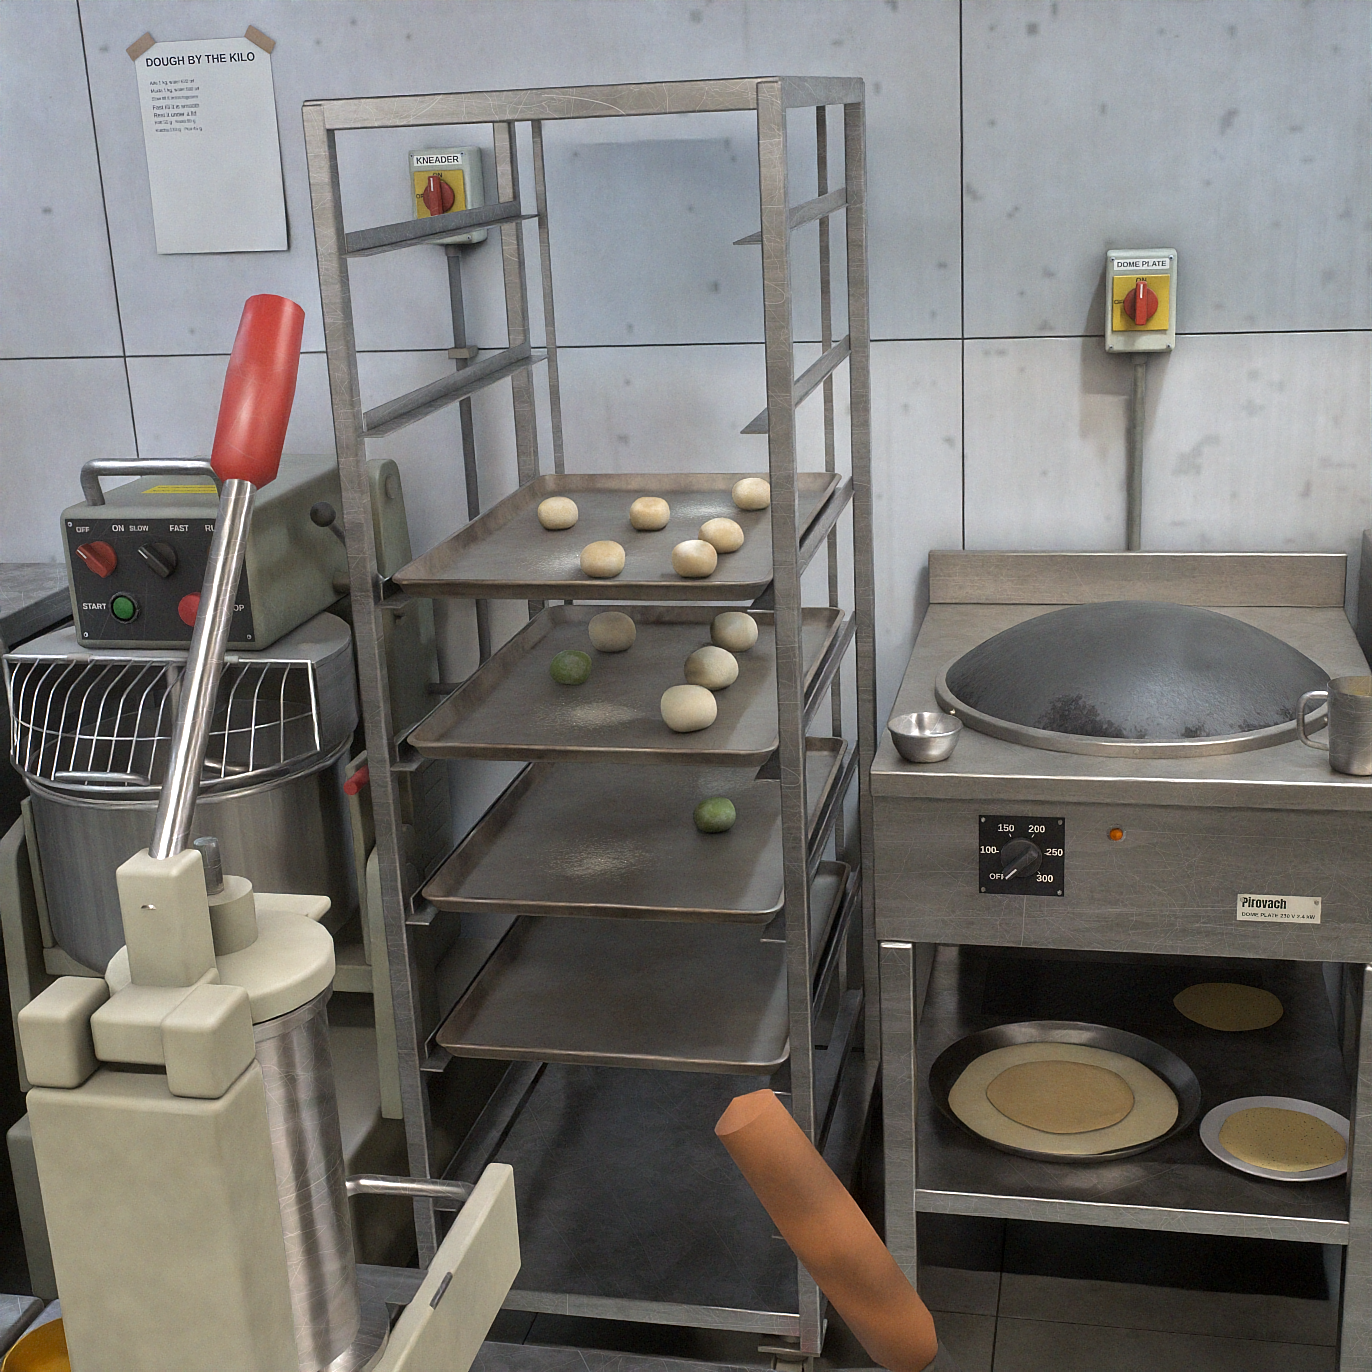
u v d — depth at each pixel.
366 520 1.977
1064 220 2.528
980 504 2.665
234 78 2.711
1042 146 2.507
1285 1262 2.539
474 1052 2.165
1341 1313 2.131
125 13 2.720
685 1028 2.220
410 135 2.683
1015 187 2.529
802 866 1.981
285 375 0.795
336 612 2.641
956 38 2.490
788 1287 2.199
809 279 2.623
